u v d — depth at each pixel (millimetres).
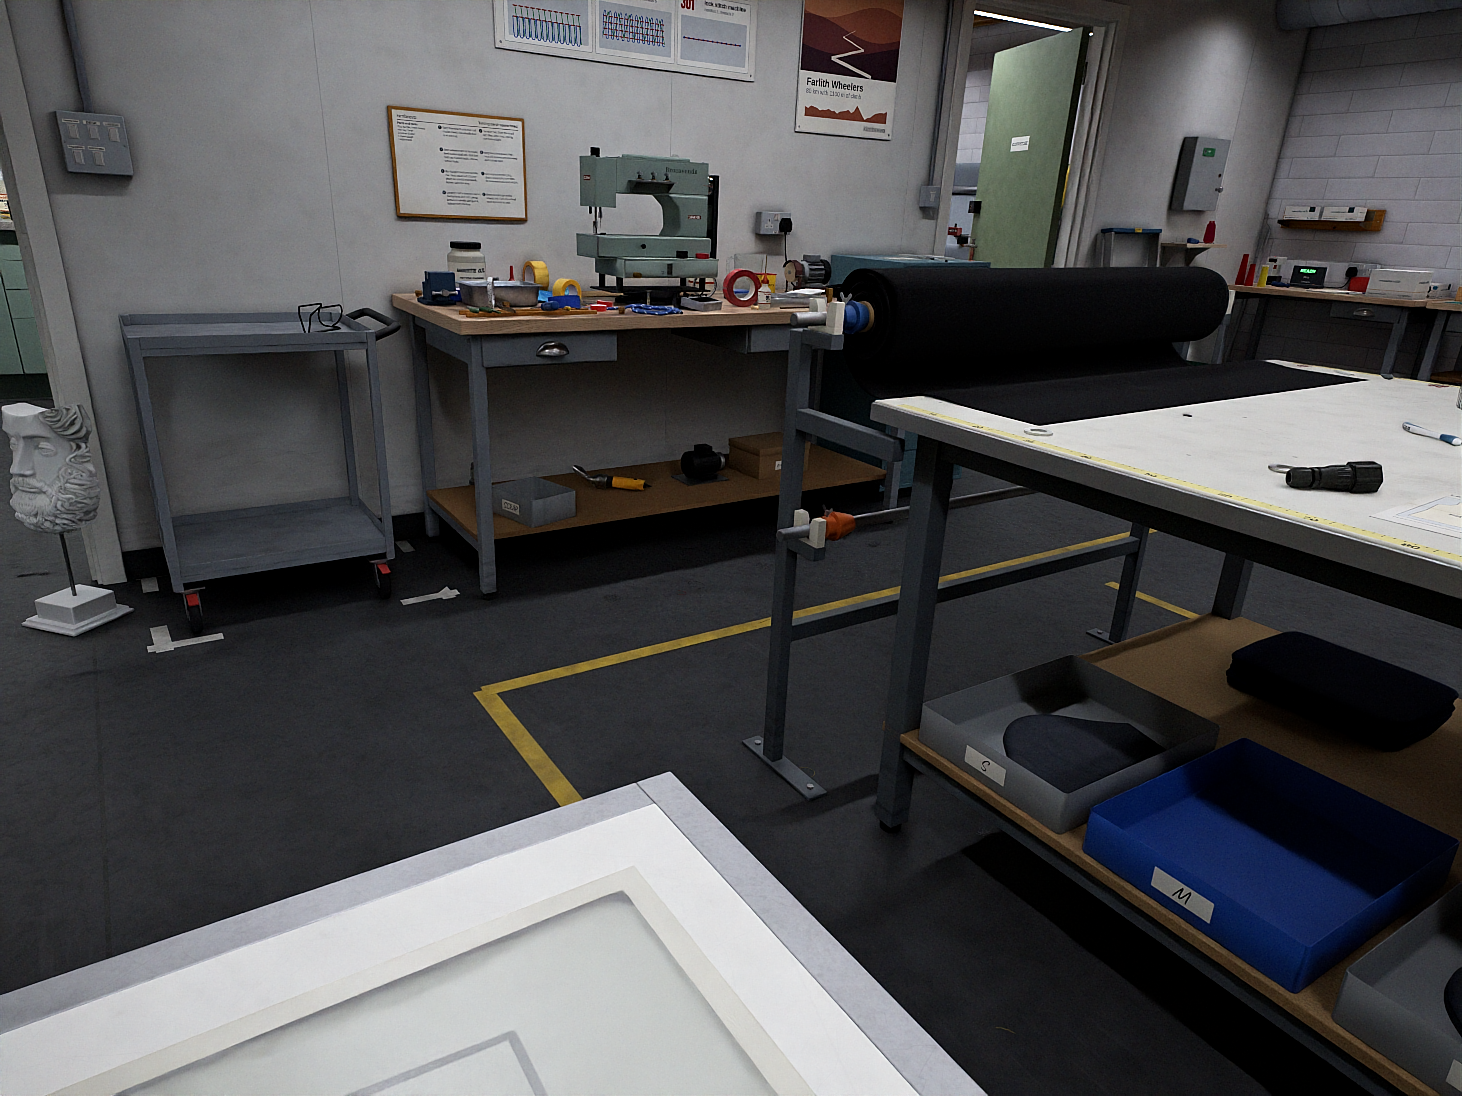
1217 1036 1479
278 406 3010
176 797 1926
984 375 2020
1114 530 3819
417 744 2137
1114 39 4528
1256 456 1357
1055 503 4142
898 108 3966
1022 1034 1461
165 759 2049
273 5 2687
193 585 2605
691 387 3833
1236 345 5911
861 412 4002
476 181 3115
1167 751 1653
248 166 2769
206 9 2609
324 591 2915
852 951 1602
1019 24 6869
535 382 3456
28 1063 279
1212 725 1754
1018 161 5205
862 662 2614
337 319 2964
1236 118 5224
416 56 2918
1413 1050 1139
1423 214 5020
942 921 1679
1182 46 4803
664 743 2182
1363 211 5157
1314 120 5375
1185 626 2355
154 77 2593
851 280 1799
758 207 3743
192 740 2121
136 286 2713
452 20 2942
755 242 3786
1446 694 1931
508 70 3075
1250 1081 1407
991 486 4357
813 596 3040
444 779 2015
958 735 1695
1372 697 1896
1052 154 4868
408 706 2291
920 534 1682
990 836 1912
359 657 2518
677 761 2115
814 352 4022
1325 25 5064
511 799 1958
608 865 367
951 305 1789
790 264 3708
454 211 3107
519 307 2891
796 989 313
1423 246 5039
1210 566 3468
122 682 2349
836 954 329
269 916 335
